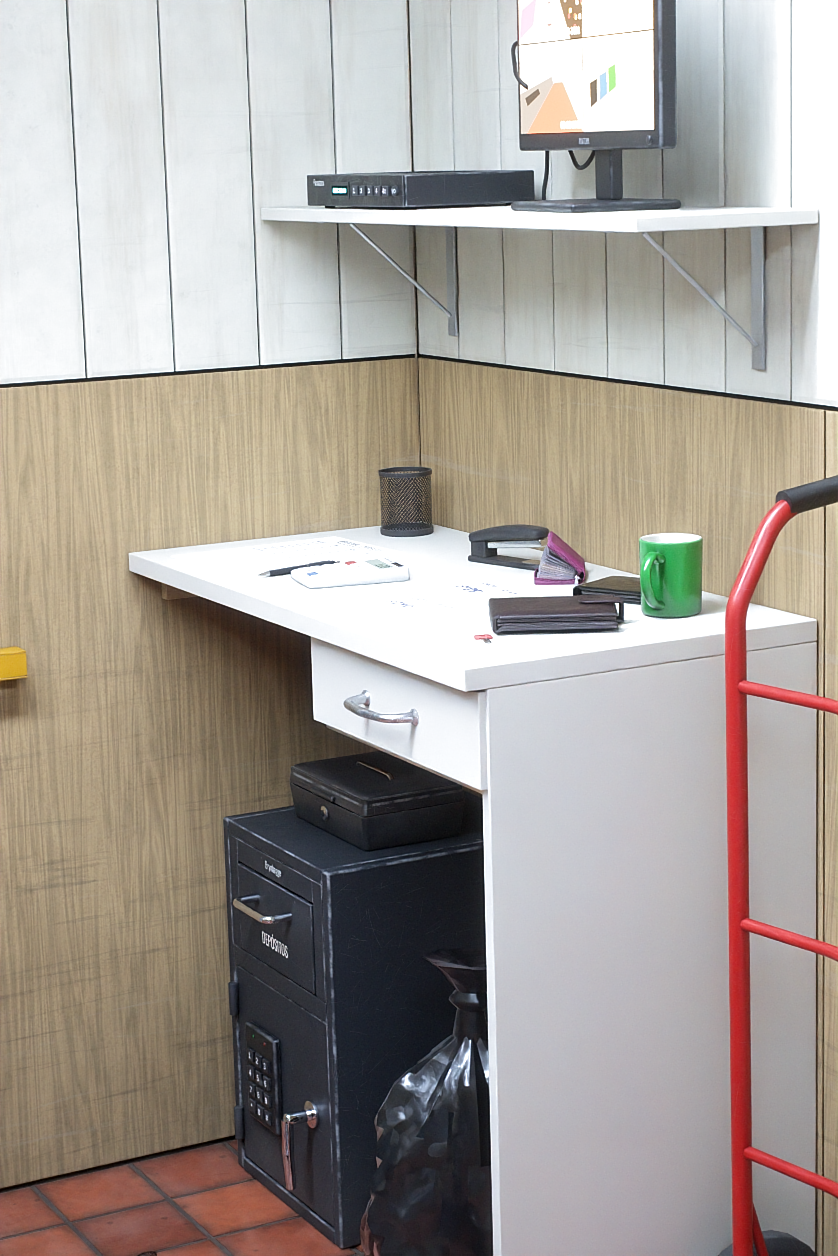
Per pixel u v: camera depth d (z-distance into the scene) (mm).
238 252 3766
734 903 2959
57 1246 3624
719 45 3141
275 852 3625
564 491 3592
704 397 3256
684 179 3240
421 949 3568
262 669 3894
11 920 3760
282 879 3614
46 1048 3820
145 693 3806
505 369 3702
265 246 3786
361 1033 3542
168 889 3876
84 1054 3852
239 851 3743
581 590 3288
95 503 3720
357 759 3770
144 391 3729
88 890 3812
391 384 3924
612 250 3409
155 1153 3946
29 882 3765
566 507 3592
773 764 3095
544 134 3283
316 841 3636
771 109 3060
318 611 3238
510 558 3555
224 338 3777
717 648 3027
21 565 3680
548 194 3540
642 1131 3087
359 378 3895
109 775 3799
